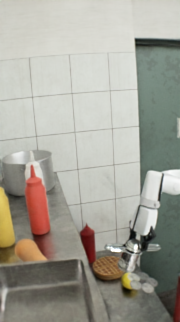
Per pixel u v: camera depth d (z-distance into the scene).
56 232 0.879
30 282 0.622
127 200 1.677
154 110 1.688
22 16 1.310
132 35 1.445
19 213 1.025
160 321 1.113
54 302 0.572
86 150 1.552
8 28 1.312
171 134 1.750
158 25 1.457
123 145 1.588
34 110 1.444
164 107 1.697
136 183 1.662
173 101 1.699
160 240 1.934
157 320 1.121
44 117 1.463
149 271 1.987
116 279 1.433
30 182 0.829
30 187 0.832
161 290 2.066
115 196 1.655
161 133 1.734
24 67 1.379
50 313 0.539
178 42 1.574
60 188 1.249
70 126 1.502
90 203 1.634
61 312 0.541
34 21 1.329
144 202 1.090
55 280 0.629
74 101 1.474
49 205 1.082
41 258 0.665
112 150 1.582
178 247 1.986
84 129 1.521
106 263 1.524
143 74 1.620
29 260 0.670
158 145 1.750
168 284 2.064
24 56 1.365
